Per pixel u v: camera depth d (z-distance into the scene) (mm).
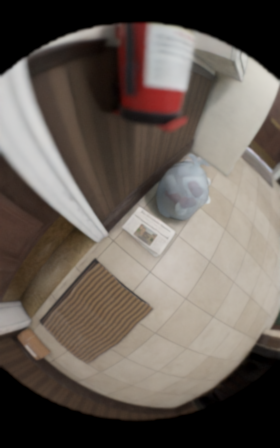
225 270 716
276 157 993
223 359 388
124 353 499
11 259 398
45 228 546
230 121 583
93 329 556
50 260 711
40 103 101
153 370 426
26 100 65
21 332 363
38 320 526
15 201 316
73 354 441
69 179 284
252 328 477
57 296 628
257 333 428
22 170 164
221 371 301
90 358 448
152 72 98
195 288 680
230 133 671
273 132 725
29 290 607
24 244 465
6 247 352
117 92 189
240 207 912
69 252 740
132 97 159
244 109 398
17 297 519
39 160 186
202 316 602
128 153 451
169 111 182
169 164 900
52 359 374
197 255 759
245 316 551
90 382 310
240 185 1016
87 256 743
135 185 710
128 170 540
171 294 670
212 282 689
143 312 618
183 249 774
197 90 390
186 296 662
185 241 793
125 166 500
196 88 368
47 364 303
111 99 211
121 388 306
